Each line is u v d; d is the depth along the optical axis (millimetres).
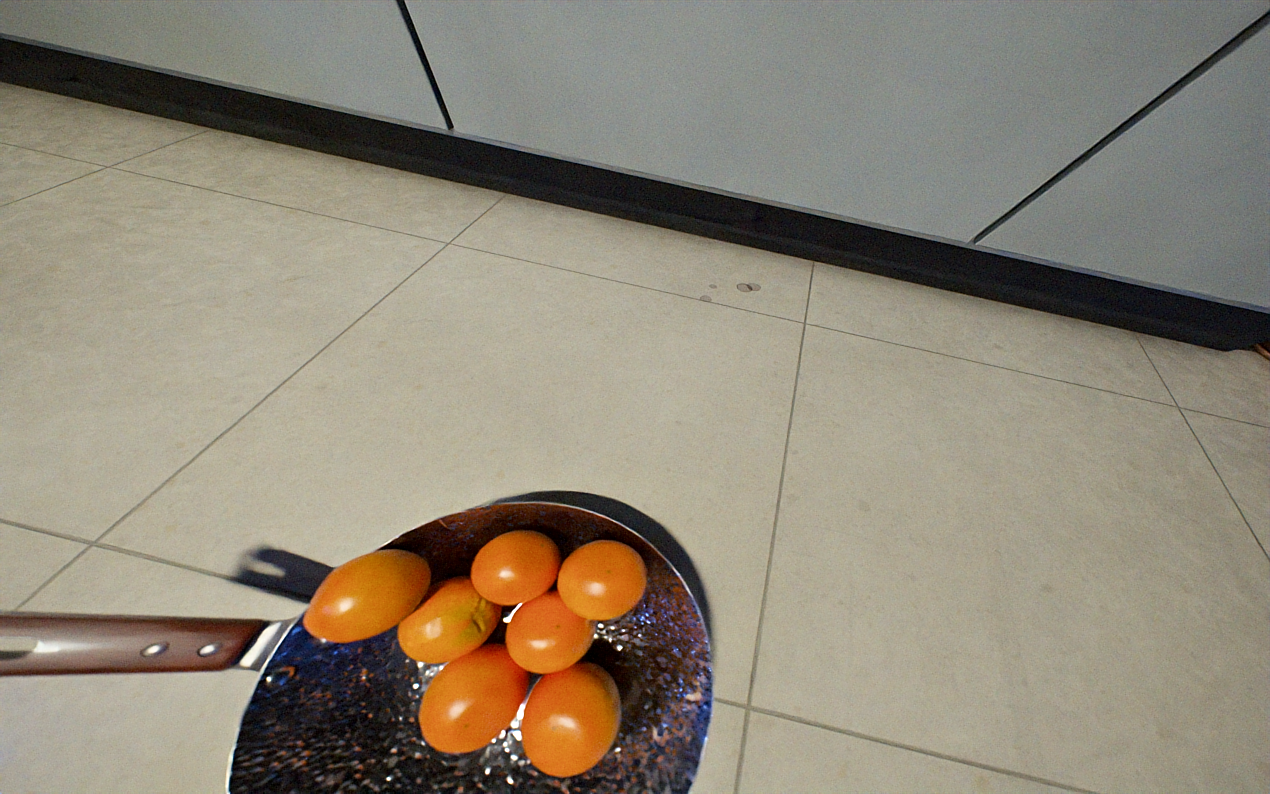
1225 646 335
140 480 314
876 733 273
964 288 584
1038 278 537
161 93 580
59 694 239
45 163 529
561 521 296
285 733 212
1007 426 452
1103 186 378
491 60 397
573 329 463
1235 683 319
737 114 392
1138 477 430
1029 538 373
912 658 303
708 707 228
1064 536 378
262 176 567
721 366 455
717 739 262
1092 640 326
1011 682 301
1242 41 273
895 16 299
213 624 209
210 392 365
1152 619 341
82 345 378
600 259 545
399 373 400
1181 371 547
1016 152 368
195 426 344
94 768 224
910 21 300
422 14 371
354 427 361
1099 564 366
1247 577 375
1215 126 317
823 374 466
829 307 541
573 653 235
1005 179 393
